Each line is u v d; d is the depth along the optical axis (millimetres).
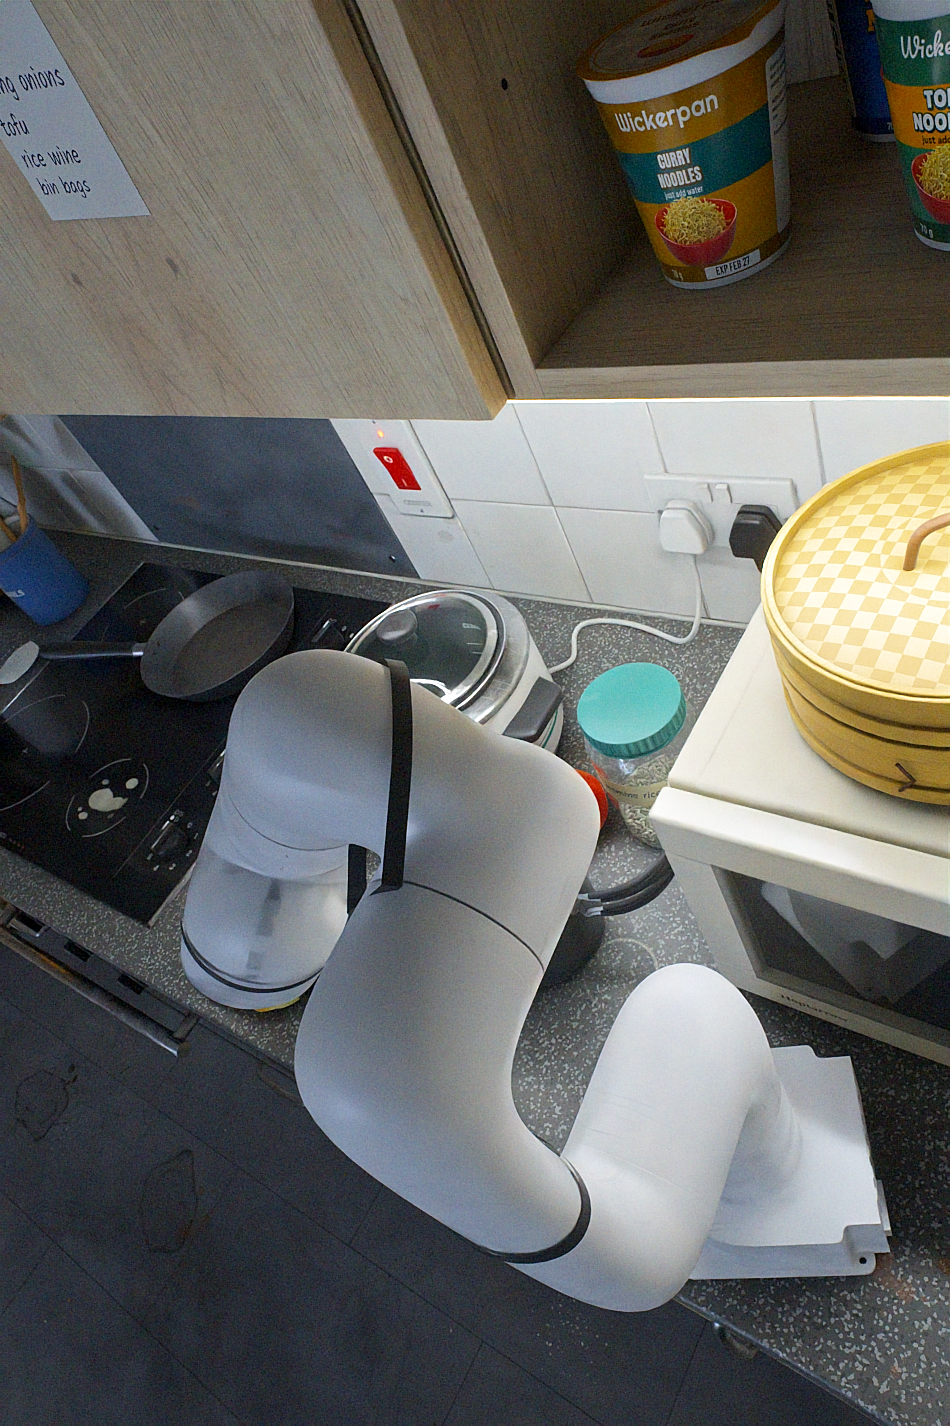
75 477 1635
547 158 465
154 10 409
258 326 540
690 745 637
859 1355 614
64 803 1284
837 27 477
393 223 434
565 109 469
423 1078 334
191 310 560
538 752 398
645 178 439
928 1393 591
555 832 383
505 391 510
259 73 407
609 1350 1456
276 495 1337
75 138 494
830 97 564
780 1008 771
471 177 427
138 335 608
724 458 877
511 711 904
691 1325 1438
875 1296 630
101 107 469
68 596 1609
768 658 660
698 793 621
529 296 474
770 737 618
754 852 580
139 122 464
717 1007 505
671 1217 453
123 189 506
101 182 511
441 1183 349
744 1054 502
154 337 601
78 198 531
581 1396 1432
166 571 1586
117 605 1573
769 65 402
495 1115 353
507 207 449
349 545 1342
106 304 599
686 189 433
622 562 1066
